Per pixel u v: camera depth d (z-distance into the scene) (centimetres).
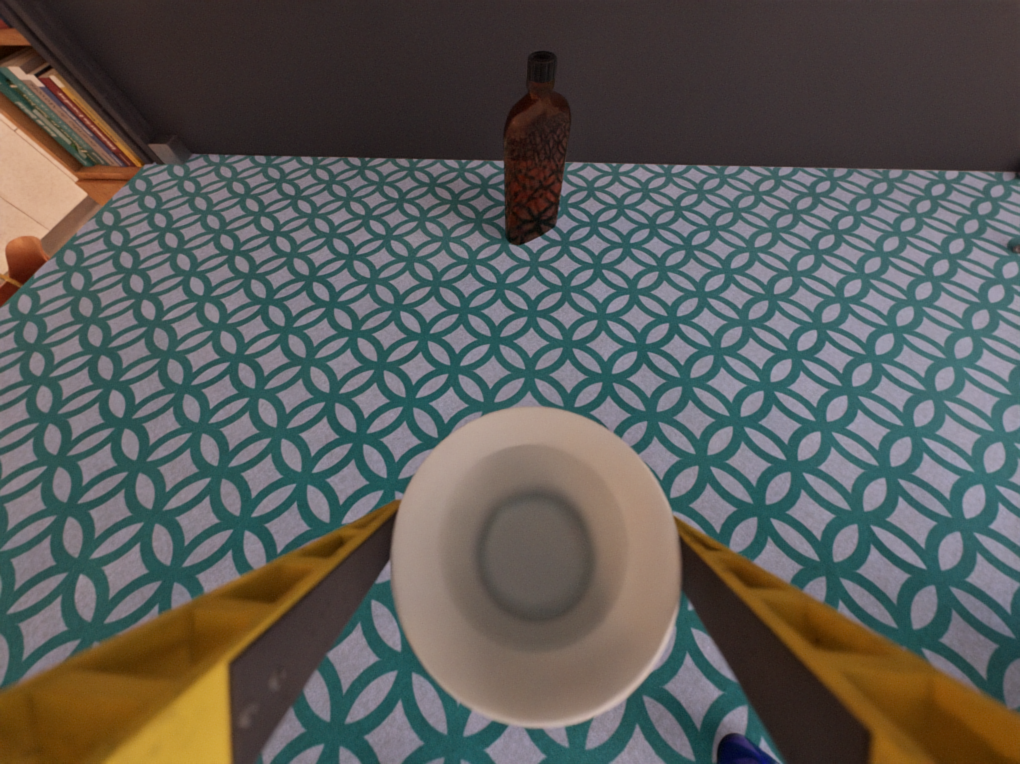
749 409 37.8
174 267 50.3
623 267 48.7
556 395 39.0
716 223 52.9
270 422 38.0
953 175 57.8
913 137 54.3
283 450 36.4
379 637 28.4
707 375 39.9
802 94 50.4
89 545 32.2
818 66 47.4
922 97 49.7
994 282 46.1
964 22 42.7
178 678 5.7
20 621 29.4
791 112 52.4
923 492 33.2
